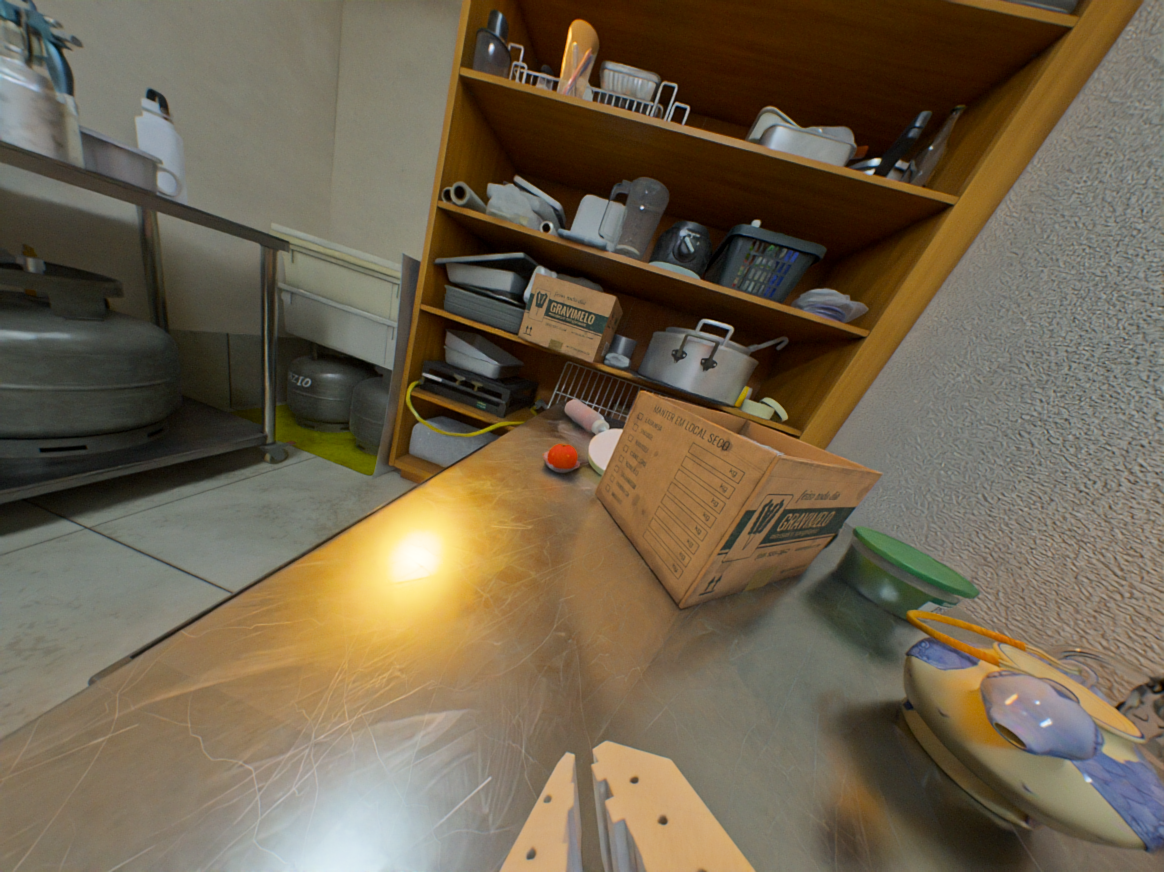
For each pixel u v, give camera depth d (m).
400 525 0.250
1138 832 0.144
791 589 0.343
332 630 0.164
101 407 0.726
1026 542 0.466
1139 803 0.149
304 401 1.352
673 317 1.327
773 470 0.213
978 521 0.530
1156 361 0.418
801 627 0.287
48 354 0.638
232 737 0.119
